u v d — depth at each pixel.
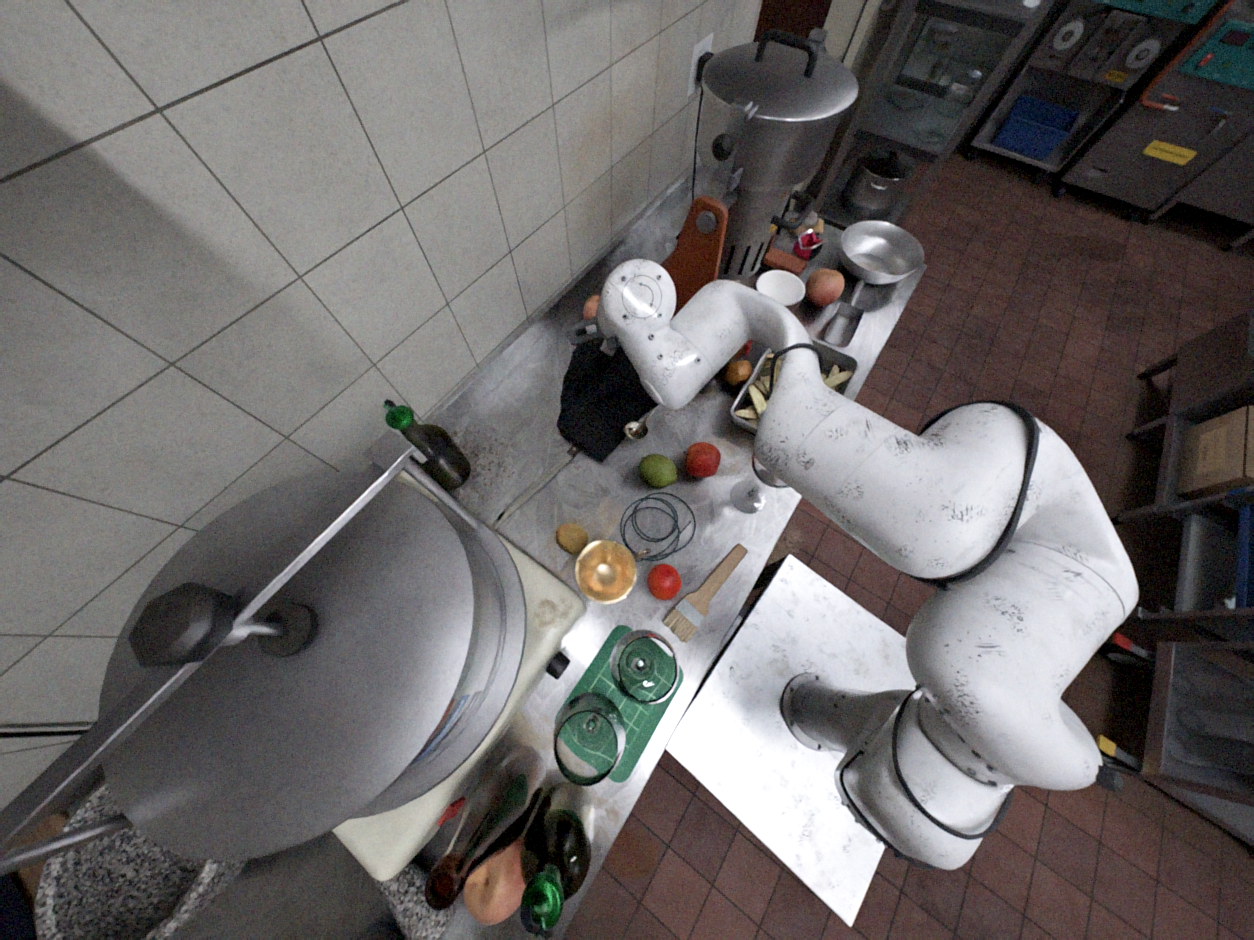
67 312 0.323
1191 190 2.174
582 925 1.105
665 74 0.774
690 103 0.898
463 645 0.347
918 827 0.342
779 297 0.915
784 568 0.836
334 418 0.577
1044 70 2.375
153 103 0.303
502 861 0.466
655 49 0.715
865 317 0.914
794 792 0.679
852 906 0.620
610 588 0.622
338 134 0.406
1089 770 0.247
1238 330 1.558
